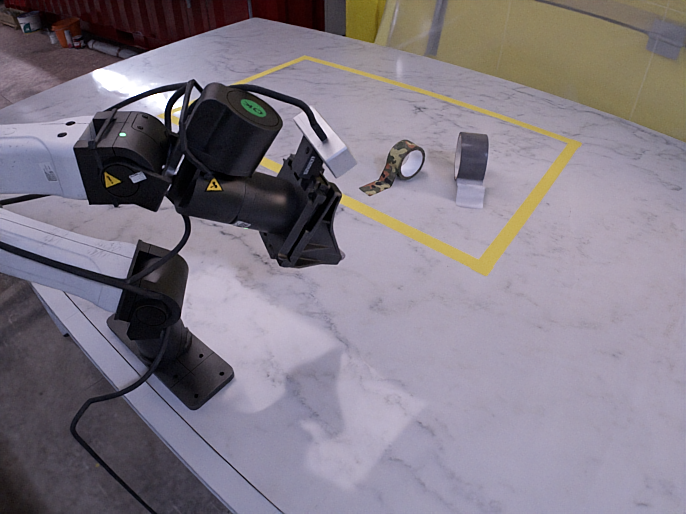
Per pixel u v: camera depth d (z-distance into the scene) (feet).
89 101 3.817
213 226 2.476
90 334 1.932
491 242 2.373
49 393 4.795
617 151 3.139
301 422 1.635
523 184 2.784
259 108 1.225
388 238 2.398
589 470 1.461
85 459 4.246
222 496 1.436
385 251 2.323
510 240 2.384
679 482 1.390
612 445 1.524
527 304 2.050
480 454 1.531
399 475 1.484
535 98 3.798
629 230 2.453
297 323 1.980
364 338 1.919
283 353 1.863
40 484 4.008
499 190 2.731
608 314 1.994
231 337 1.922
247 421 1.635
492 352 1.857
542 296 2.086
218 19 9.979
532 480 1.450
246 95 1.239
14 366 5.041
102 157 1.131
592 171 2.918
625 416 1.608
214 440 1.576
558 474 1.460
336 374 1.788
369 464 1.515
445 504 1.405
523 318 1.989
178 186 1.301
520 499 1.404
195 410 1.664
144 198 1.209
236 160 1.206
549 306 2.039
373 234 2.422
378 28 5.885
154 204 1.227
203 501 4.003
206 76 4.144
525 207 2.603
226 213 1.338
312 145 1.366
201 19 10.465
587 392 1.698
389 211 2.570
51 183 1.180
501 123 3.410
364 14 5.904
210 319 1.994
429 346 1.885
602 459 1.487
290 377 1.778
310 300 2.079
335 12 11.244
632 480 1.418
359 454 1.543
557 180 2.825
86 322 1.982
